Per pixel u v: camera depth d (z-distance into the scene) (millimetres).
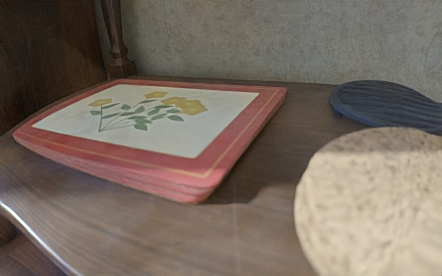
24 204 202
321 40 452
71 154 249
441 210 119
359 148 190
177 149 242
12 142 329
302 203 160
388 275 92
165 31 580
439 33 346
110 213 193
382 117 265
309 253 144
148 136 271
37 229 175
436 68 364
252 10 480
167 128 286
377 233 118
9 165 267
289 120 316
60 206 202
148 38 607
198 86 424
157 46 607
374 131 211
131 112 339
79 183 231
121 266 150
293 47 478
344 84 367
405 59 388
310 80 491
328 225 128
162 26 577
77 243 167
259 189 205
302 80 498
